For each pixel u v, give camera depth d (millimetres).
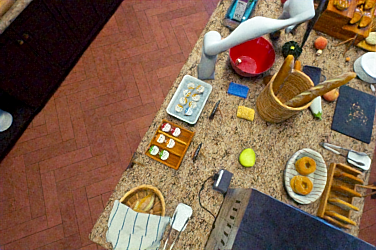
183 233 1110
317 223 680
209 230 1119
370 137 1299
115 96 2324
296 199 1109
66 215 1946
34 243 1868
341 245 663
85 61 2444
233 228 713
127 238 1028
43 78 2035
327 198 1149
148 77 2410
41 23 1776
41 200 1977
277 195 1185
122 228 1033
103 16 2453
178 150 1231
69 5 1955
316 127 1318
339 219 1084
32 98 2012
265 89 1190
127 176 1188
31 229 1901
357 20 1394
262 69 1372
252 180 1205
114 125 2223
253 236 662
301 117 1334
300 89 1209
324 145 1284
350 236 671
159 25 2637
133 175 1190
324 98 1358
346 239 668
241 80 1400
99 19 2409
